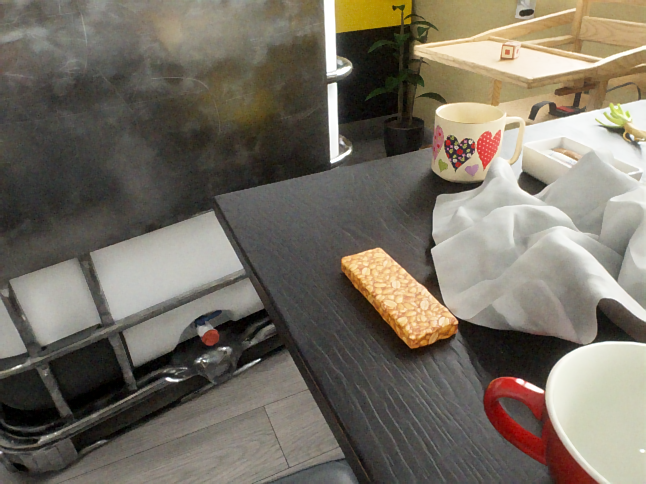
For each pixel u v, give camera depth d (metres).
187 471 1.106
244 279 1.235
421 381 0.339
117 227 0.946
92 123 0.843
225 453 1.141
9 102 0.760
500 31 1.392
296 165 1.138
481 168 0.578
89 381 1.098
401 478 0.279
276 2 0.948
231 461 1.122
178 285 1.126
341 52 2.486
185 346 1.311
